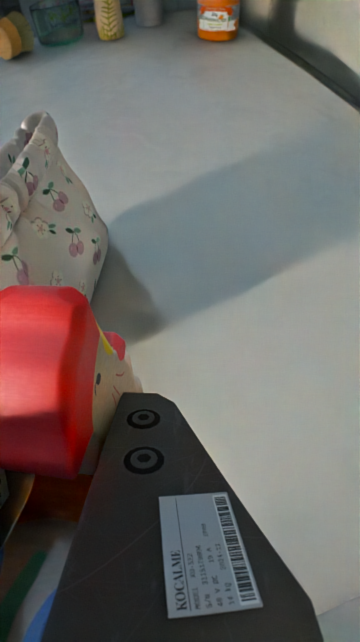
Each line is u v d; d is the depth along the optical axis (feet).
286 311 0.732
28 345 0.210
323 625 0.384
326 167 0.994
